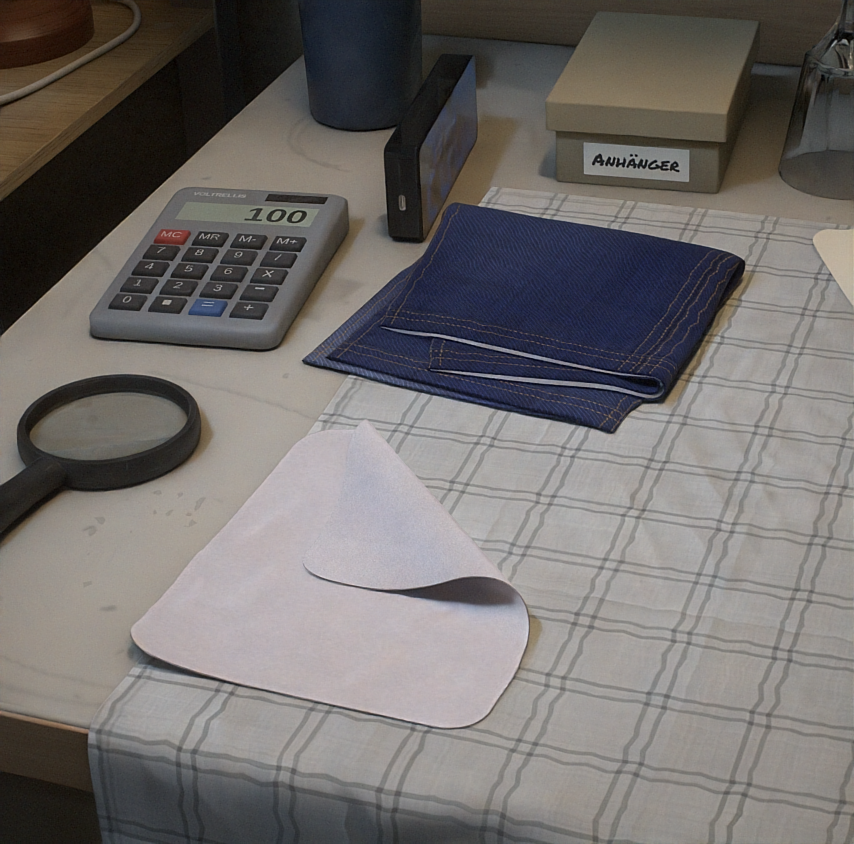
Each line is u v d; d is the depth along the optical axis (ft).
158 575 2.760
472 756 2.394
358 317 3.349
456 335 3.223
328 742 2.426
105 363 3.279
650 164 3.722
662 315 3.236
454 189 3.788
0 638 2.651
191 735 2.452
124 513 2.896
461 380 3.134
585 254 3.422
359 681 2.523
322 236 3.511
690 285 3.291
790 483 2.869
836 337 3.227
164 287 3.383
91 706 2.521
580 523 2.811
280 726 2.457
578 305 3.289
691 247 3.390
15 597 2.730
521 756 2.395
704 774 2.351
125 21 4.501
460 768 2.373
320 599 2.679
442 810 2.338
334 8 3.905
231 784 2.427
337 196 3.631
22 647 2.632
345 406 3.118
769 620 2.595
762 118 4.016
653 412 3.055
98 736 2.478
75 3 4.380
